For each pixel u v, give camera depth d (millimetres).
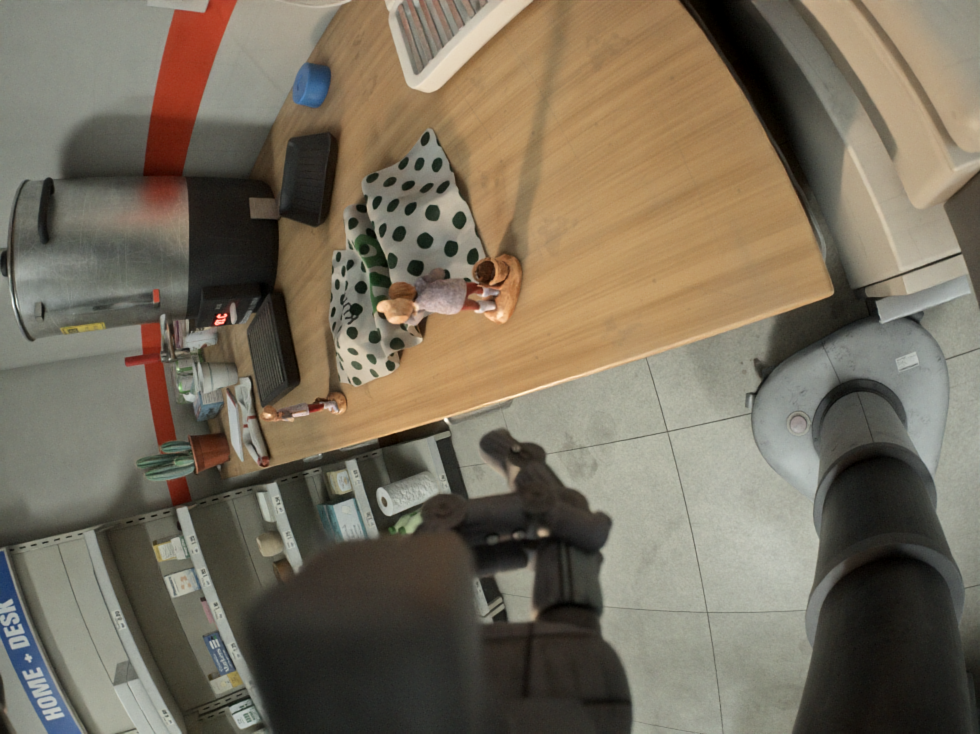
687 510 1100
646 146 218
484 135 301
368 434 485
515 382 316
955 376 580
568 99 246
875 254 321
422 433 1922
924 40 66
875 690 111
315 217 503
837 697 127
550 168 266
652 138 215
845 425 454
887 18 77
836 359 603
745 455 971
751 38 407
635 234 234
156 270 489
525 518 96
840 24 122
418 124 352
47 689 645
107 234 421
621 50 213
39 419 991
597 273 256
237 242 569
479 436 1657
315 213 508
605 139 235
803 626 858
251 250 590
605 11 213
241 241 574
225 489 1455
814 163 497
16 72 241
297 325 599
